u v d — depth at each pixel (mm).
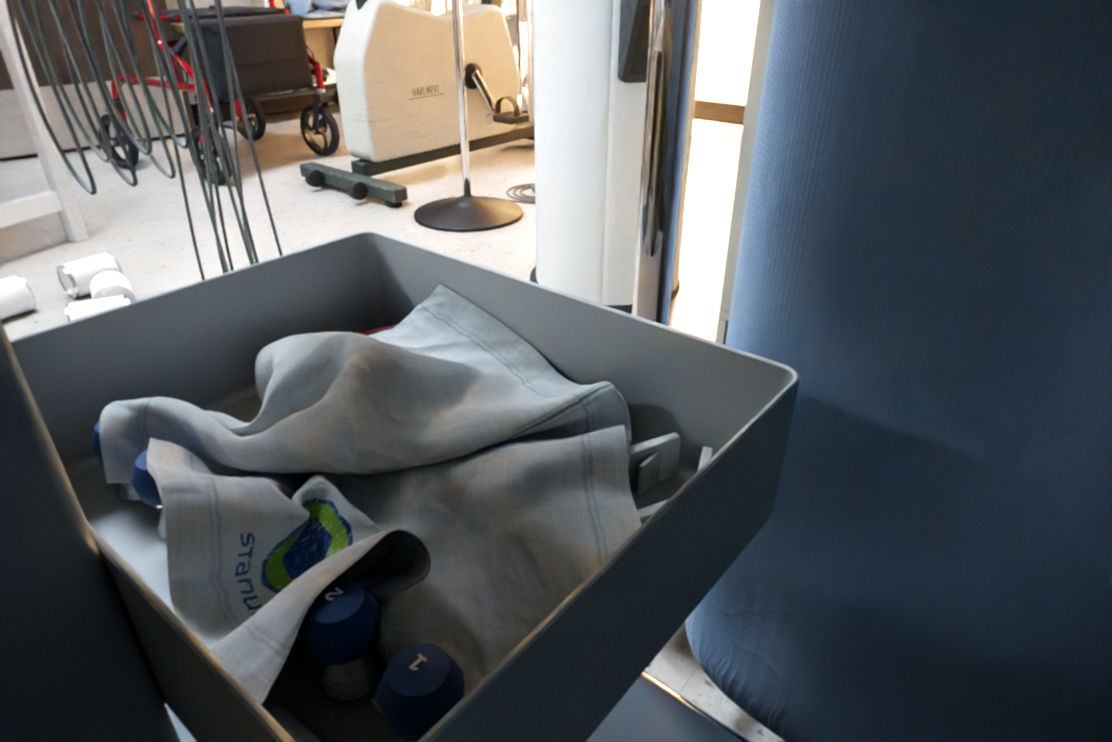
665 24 378
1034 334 357
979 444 394
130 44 483
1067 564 381
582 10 1309
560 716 242
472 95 2603
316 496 355
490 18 2554
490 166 2751
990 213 348
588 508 339
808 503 473
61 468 222
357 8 2227
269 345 447
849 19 356
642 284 454
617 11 1294
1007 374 372
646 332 397
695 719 575
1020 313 358
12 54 1752
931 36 334
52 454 217
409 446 366
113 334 412
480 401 419
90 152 2952
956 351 384
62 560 229
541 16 1384
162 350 437
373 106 2292
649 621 282
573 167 1458
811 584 490
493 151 2971
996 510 399
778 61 395
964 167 346
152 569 349
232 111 552
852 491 451
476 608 318
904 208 370
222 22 515
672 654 806
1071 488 367
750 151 965
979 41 323
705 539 304
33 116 1825
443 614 318
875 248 387
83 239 2008
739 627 572
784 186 410
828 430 445
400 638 308
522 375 452
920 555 437
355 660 284
